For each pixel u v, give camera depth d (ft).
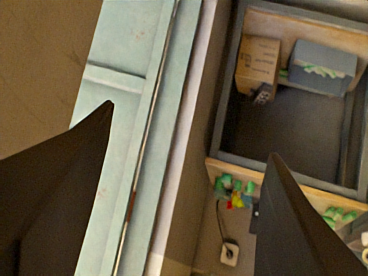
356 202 5.451
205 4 5.464
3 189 0.266
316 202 5.875
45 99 1.769
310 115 7.794
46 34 1.690
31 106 1.673
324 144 7.636
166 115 5.080
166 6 5.241
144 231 4.808
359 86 7.775
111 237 4.696
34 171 0.294
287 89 7.971
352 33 6.072
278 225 0.388
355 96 7.745
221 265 7.439
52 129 1.869
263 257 0.414
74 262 0.395
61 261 0.342
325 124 7.714
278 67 7.168
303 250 0.325
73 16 1.880
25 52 1.570
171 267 5.436
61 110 1.921
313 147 7.655
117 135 5.066
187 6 5.367
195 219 6.875
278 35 6.718
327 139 7.648
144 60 5.238
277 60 6.790
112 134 5.076
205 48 5.324
